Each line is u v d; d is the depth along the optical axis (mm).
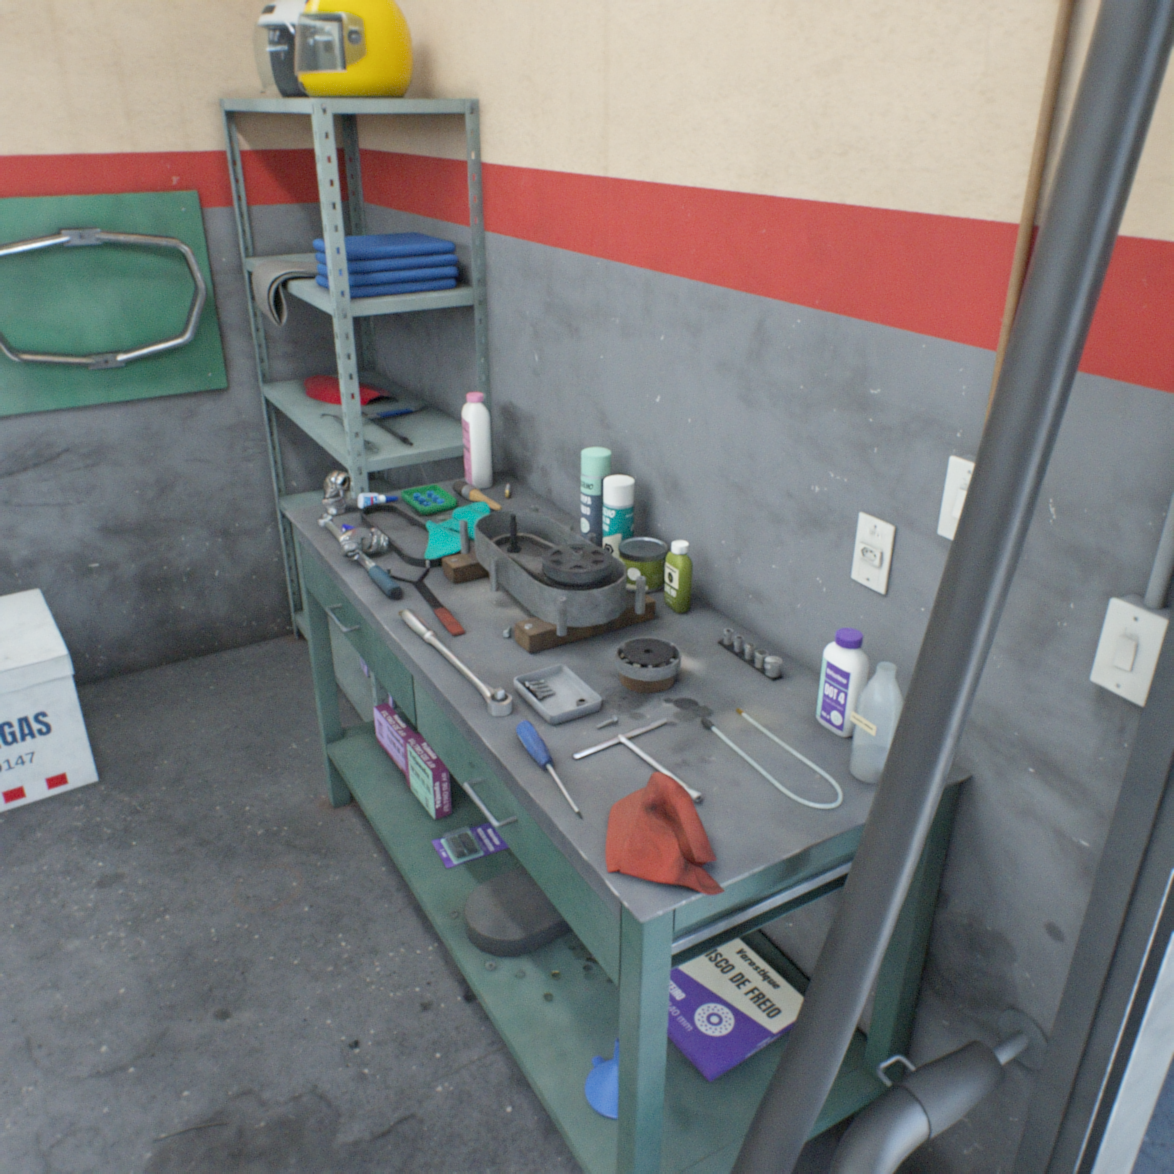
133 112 2888
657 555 2049
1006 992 1563
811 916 1968
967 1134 1713
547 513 2482
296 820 2789
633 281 2021
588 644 1885
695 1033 1864
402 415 3002
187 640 3561
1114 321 1179
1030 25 1189
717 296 1802
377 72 2423
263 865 2625
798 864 1396
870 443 1558
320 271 2649
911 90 1352
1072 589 1306
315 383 3228
